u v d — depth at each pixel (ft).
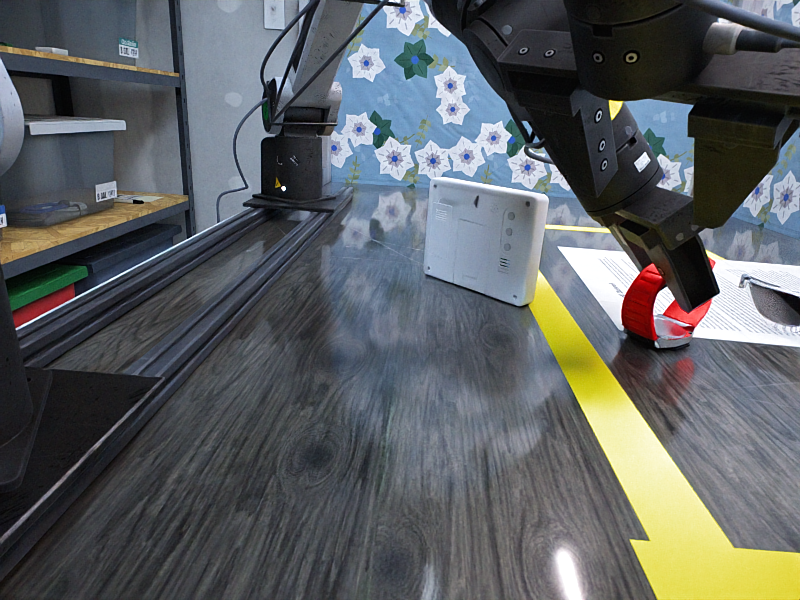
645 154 1.154
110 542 0.658
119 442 0.815
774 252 2.518
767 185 3.170
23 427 0.700
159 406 0.937
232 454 0.836
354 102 3.773
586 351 1.293
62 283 4.446
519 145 3.814
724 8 0.566
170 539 0.668
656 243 1.122
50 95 6.096
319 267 1.833
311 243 2.146
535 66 0.887
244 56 6.133
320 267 1.834
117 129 5.280
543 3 1.039
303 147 2.447
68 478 0.644
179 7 5.841
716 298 1.764
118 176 6.691
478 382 1.111
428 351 1.241
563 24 1.049
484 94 3.713
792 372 1.251
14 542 0.561
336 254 2.009
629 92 0.747
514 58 0.919
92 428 0.733
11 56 3.625
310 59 2.127
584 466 0.861
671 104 3.675
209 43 6.111
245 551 0.657
